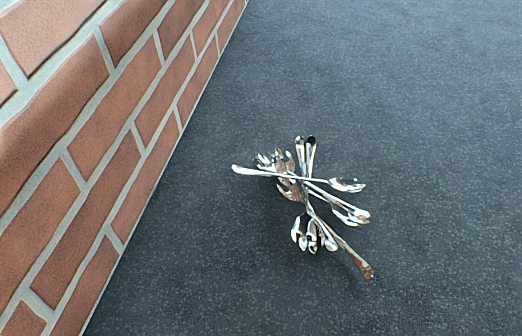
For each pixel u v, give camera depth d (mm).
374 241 508
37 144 337
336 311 450
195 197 566
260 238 517
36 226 348
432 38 818
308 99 702
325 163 600
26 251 340
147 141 533
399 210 538
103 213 450
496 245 497
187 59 631
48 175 355
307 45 819
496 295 455
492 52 777
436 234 511
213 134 651
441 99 688
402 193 557
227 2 794
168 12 545
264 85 734
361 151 613
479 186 560
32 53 319
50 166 356
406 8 906
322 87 723
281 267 488
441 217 528
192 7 624
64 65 357
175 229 531
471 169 581
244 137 644
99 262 455
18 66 307
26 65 314
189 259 501
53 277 379
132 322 450
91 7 383
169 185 583
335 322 441
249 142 636
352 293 463
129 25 453
